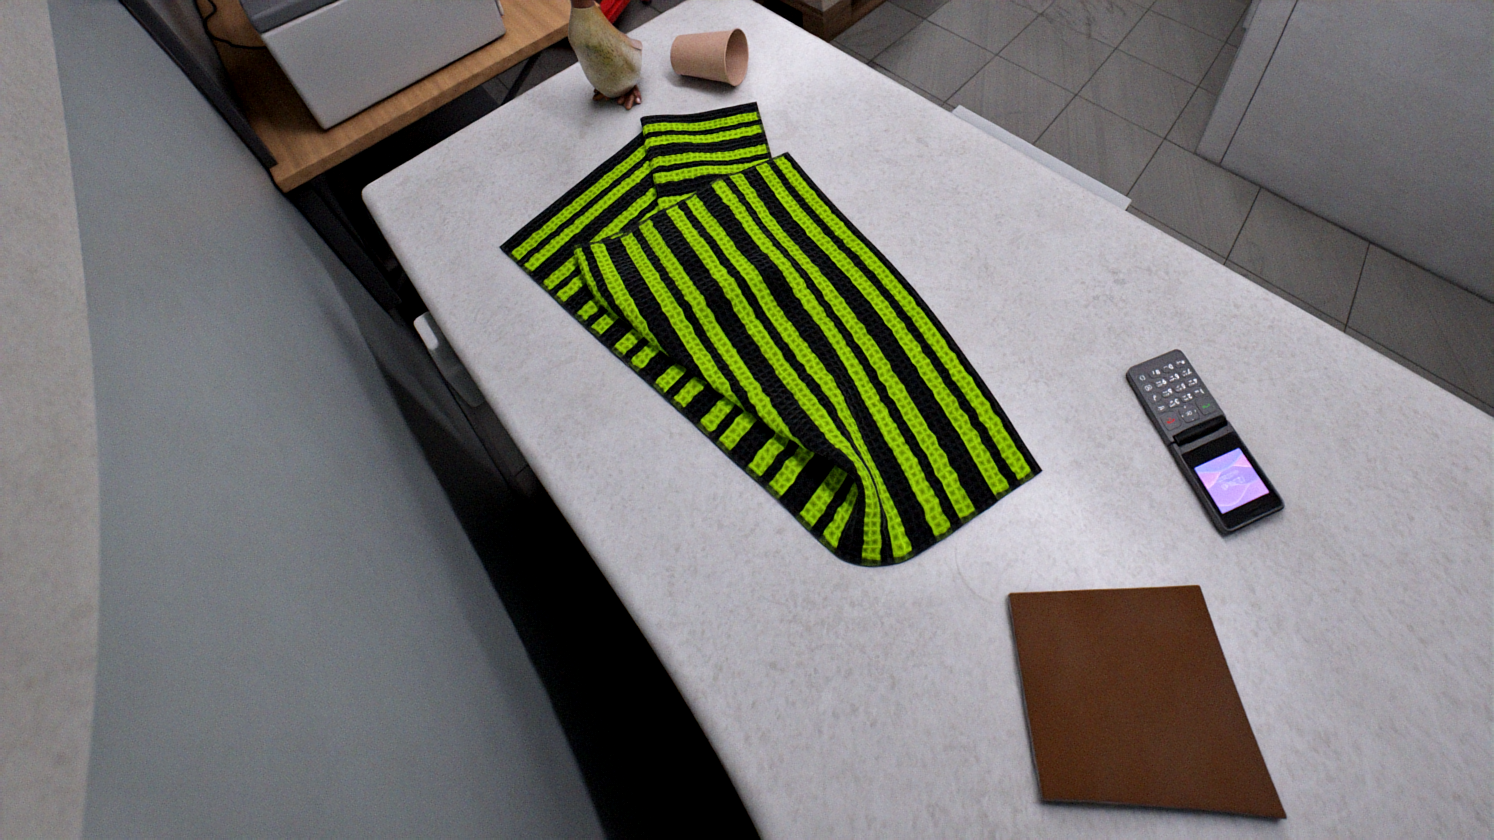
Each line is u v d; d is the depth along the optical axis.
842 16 2.383
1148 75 2.224
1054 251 0.735
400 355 1.050
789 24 1.067
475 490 0.883
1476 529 0.512
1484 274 1.512
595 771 0.591
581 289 0.699
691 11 1.097
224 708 0.258
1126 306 0.678
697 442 0.580
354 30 0.993
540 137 0.880
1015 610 0.467
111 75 0.570
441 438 0.909
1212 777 0.406
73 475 0.258
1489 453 0.552
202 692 0.254
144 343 0.349
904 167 0.837
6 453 0.242
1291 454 0.554
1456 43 1.341
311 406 0.509
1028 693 0.432
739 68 0.978
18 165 0.356
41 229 0.336
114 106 0.529
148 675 0.239
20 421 0.254
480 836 0.367
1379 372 0.607
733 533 0.521
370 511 0.482
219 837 0.234
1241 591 0.481
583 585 1.129
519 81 1.263
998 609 0.476
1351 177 1.636
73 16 0.584
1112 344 0.645
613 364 0.638
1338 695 0.441
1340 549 0.500
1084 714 0.424
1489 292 1.524
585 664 0.795
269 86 1.108
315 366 0.583
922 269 0.723
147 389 0.326
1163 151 1.959
